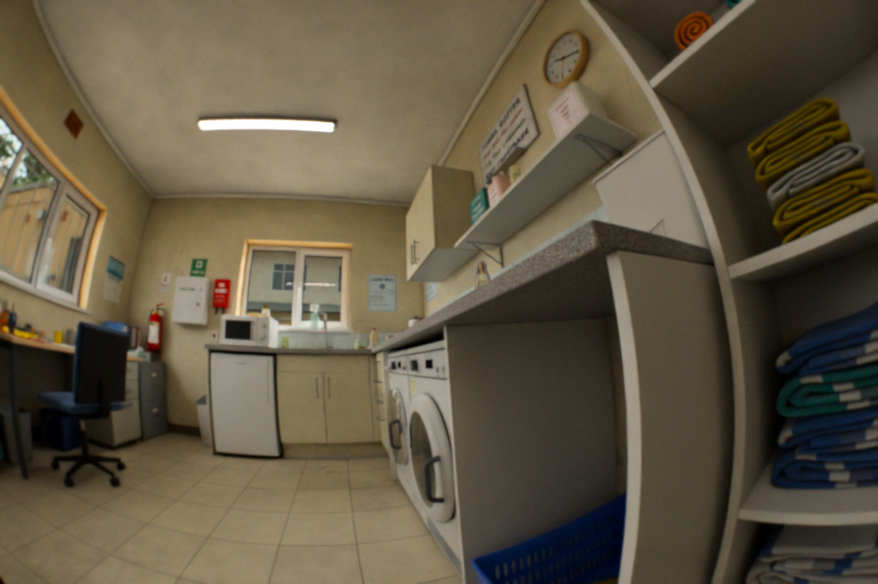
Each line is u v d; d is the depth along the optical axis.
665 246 0.324
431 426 0.834
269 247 2.912
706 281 0.354
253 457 1.787
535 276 0.368
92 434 0.911
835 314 0.282
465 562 0.582
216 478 1.243
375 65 1.633
